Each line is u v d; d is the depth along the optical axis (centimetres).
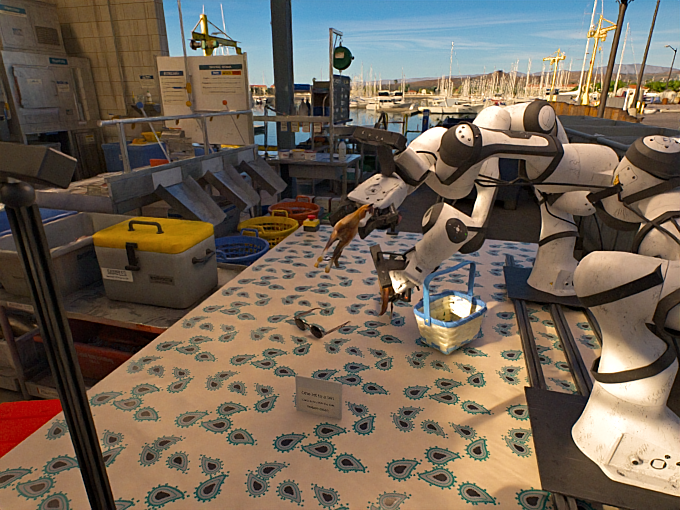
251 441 89.1
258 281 165.2
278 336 127.7
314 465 83.3
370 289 158.4
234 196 310.4
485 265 180.7
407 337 127.2
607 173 93.3
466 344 123.6
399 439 89.6
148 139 630.6
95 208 235.3
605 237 336.5
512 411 97.5
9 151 37.4
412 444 88.3
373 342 124.6
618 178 91.2
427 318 115.6
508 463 83.8
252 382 107.3
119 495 77.1
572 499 72.9
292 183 465.2
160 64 397.3
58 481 79.8
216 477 80.7
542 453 81.5
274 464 83.5
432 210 117.2
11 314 250.3
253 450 86.8
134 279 178.0
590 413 81.2
